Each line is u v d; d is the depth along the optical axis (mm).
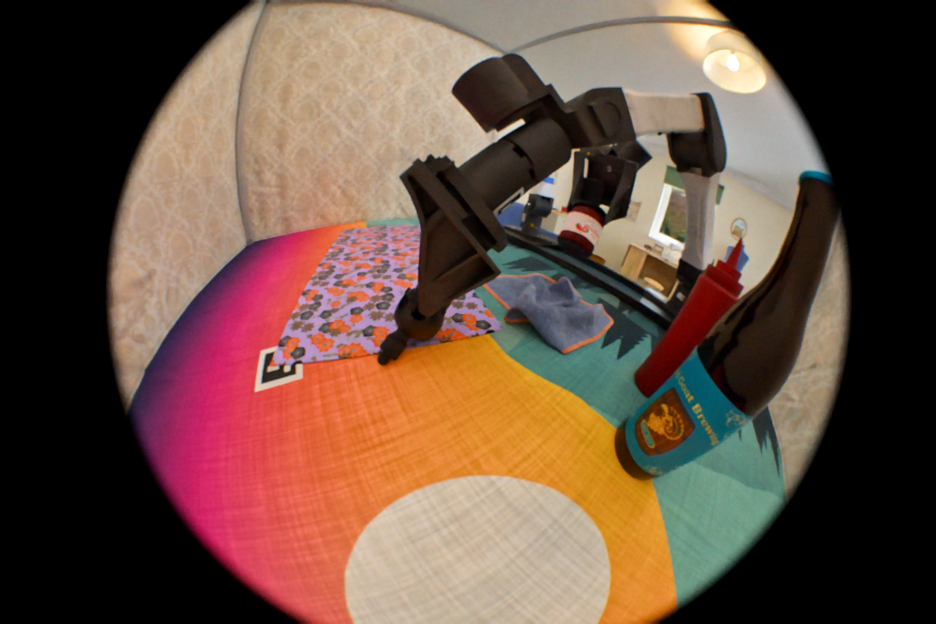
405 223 696
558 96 105
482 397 167
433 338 220
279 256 342
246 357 123
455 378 181
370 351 185
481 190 137
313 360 155
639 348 251
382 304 257
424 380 173
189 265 126
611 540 52
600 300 376
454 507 83
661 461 74
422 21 277
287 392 118
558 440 133
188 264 123
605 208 2903
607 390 181
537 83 103
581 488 95
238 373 104
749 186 790
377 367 173
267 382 115
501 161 131
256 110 198
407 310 179
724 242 1377
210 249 195
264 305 198
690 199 194
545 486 99
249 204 352
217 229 217
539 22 512
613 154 300
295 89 244
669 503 60
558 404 166
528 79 101
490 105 111
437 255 148
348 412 126
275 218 447
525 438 135
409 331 178
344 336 193
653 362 168
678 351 137
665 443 76
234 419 69
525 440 133
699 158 133
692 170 167
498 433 138
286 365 139
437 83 506
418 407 148
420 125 591
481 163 133
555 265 515
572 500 87
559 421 150
